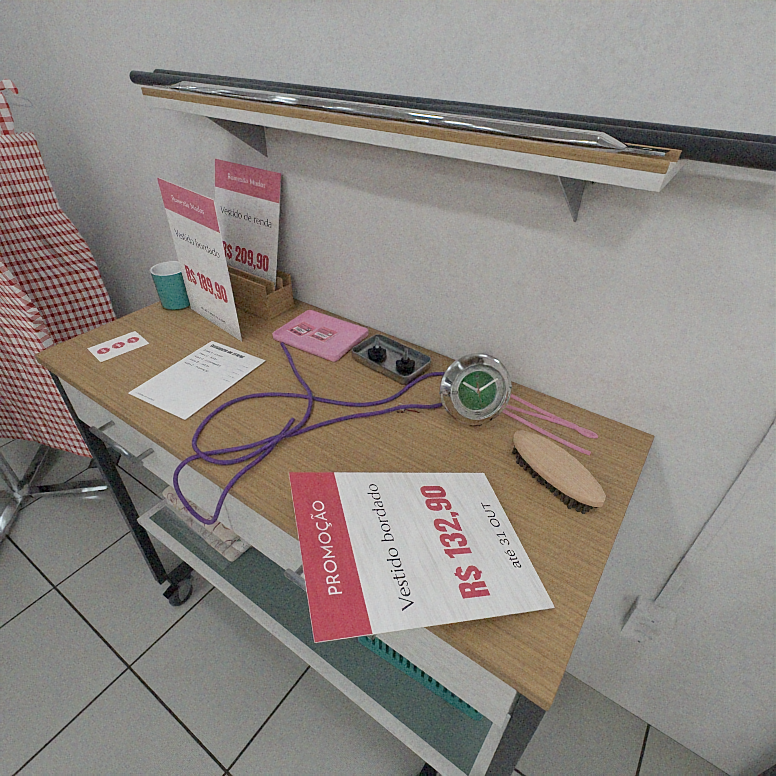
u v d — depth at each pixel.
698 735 1.146
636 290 0.731
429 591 0.543
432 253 0.909
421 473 0.687
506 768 0.672
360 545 0.561
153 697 1.263
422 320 1.004
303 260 1.123
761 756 1.061
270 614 1.127
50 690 1.272
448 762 0.909
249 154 1.055
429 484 0.675
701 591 0.935
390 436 0.815
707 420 0.766
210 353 0.998
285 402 0.882
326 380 0.937
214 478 0.742
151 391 0.895
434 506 0.646
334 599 0.500
